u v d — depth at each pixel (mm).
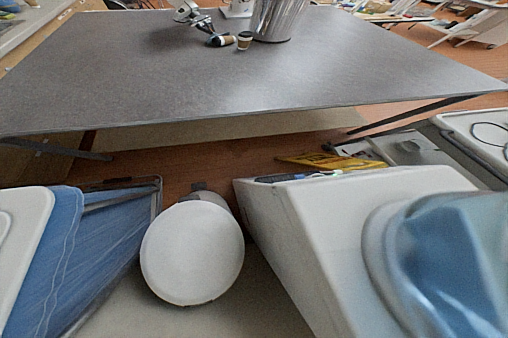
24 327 239
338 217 247
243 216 853
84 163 1169
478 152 530
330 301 207
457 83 647
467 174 768
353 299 192
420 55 796
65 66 695
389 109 1569
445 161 811
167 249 477
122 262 540
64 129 490
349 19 1122
